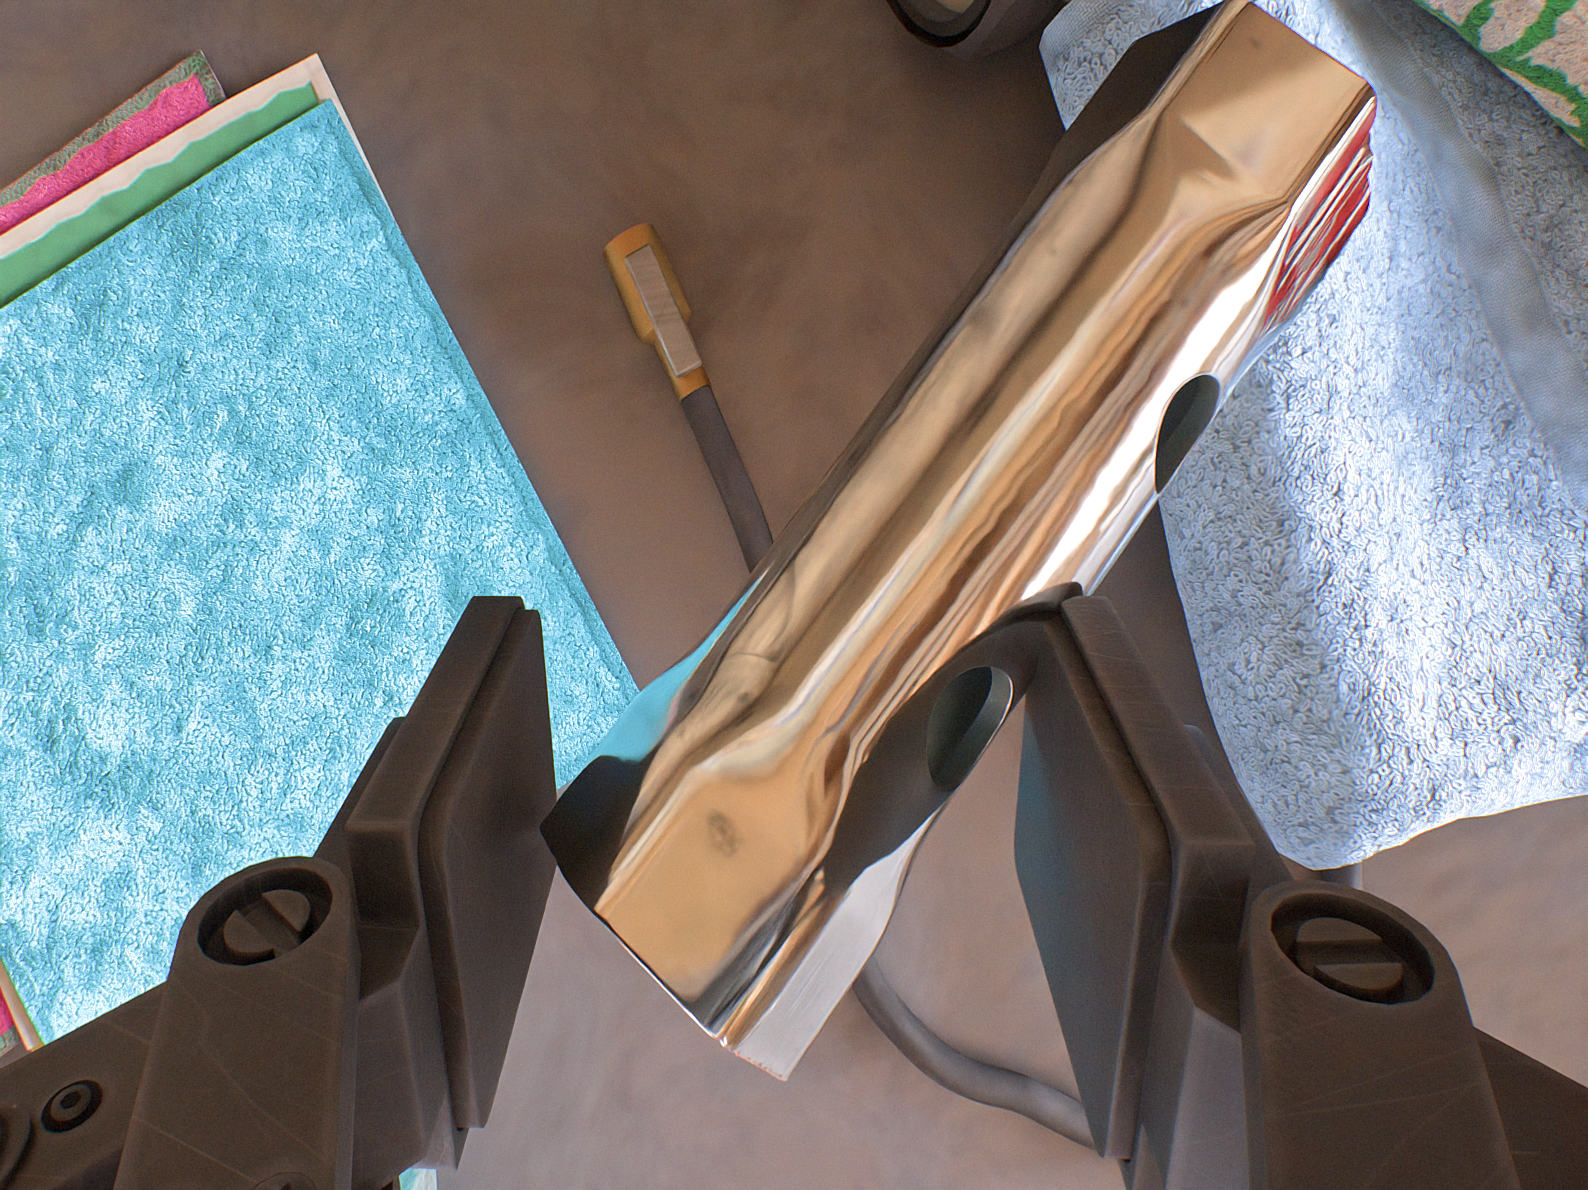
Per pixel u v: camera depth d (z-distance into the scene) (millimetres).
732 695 104
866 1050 289
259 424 289
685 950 97
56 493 288
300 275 291
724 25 303
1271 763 252
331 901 81
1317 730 244
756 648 106
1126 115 118
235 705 286
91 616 287
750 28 303
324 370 290
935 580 104
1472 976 291
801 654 104
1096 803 90
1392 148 256
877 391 298
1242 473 245
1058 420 107
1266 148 112
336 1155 60
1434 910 292
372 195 295
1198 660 267
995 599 105
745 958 97
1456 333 263
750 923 97
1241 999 72
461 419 292
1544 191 268
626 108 302
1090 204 114
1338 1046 64
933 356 115
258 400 290
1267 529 244
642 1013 289
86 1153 67
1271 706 249
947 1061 281
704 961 97
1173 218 110
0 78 301
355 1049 72
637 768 104
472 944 91
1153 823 80
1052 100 302
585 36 303
